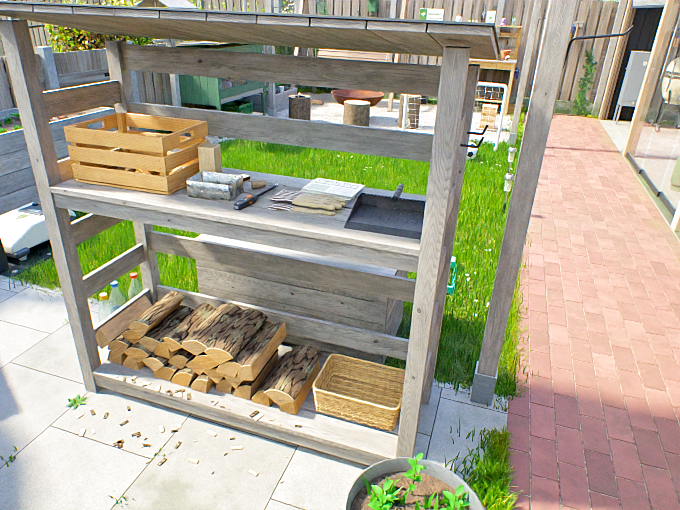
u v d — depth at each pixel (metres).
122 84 2.100
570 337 2.795
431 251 1.462
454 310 2.995
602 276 3.462
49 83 4.706
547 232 4.117
